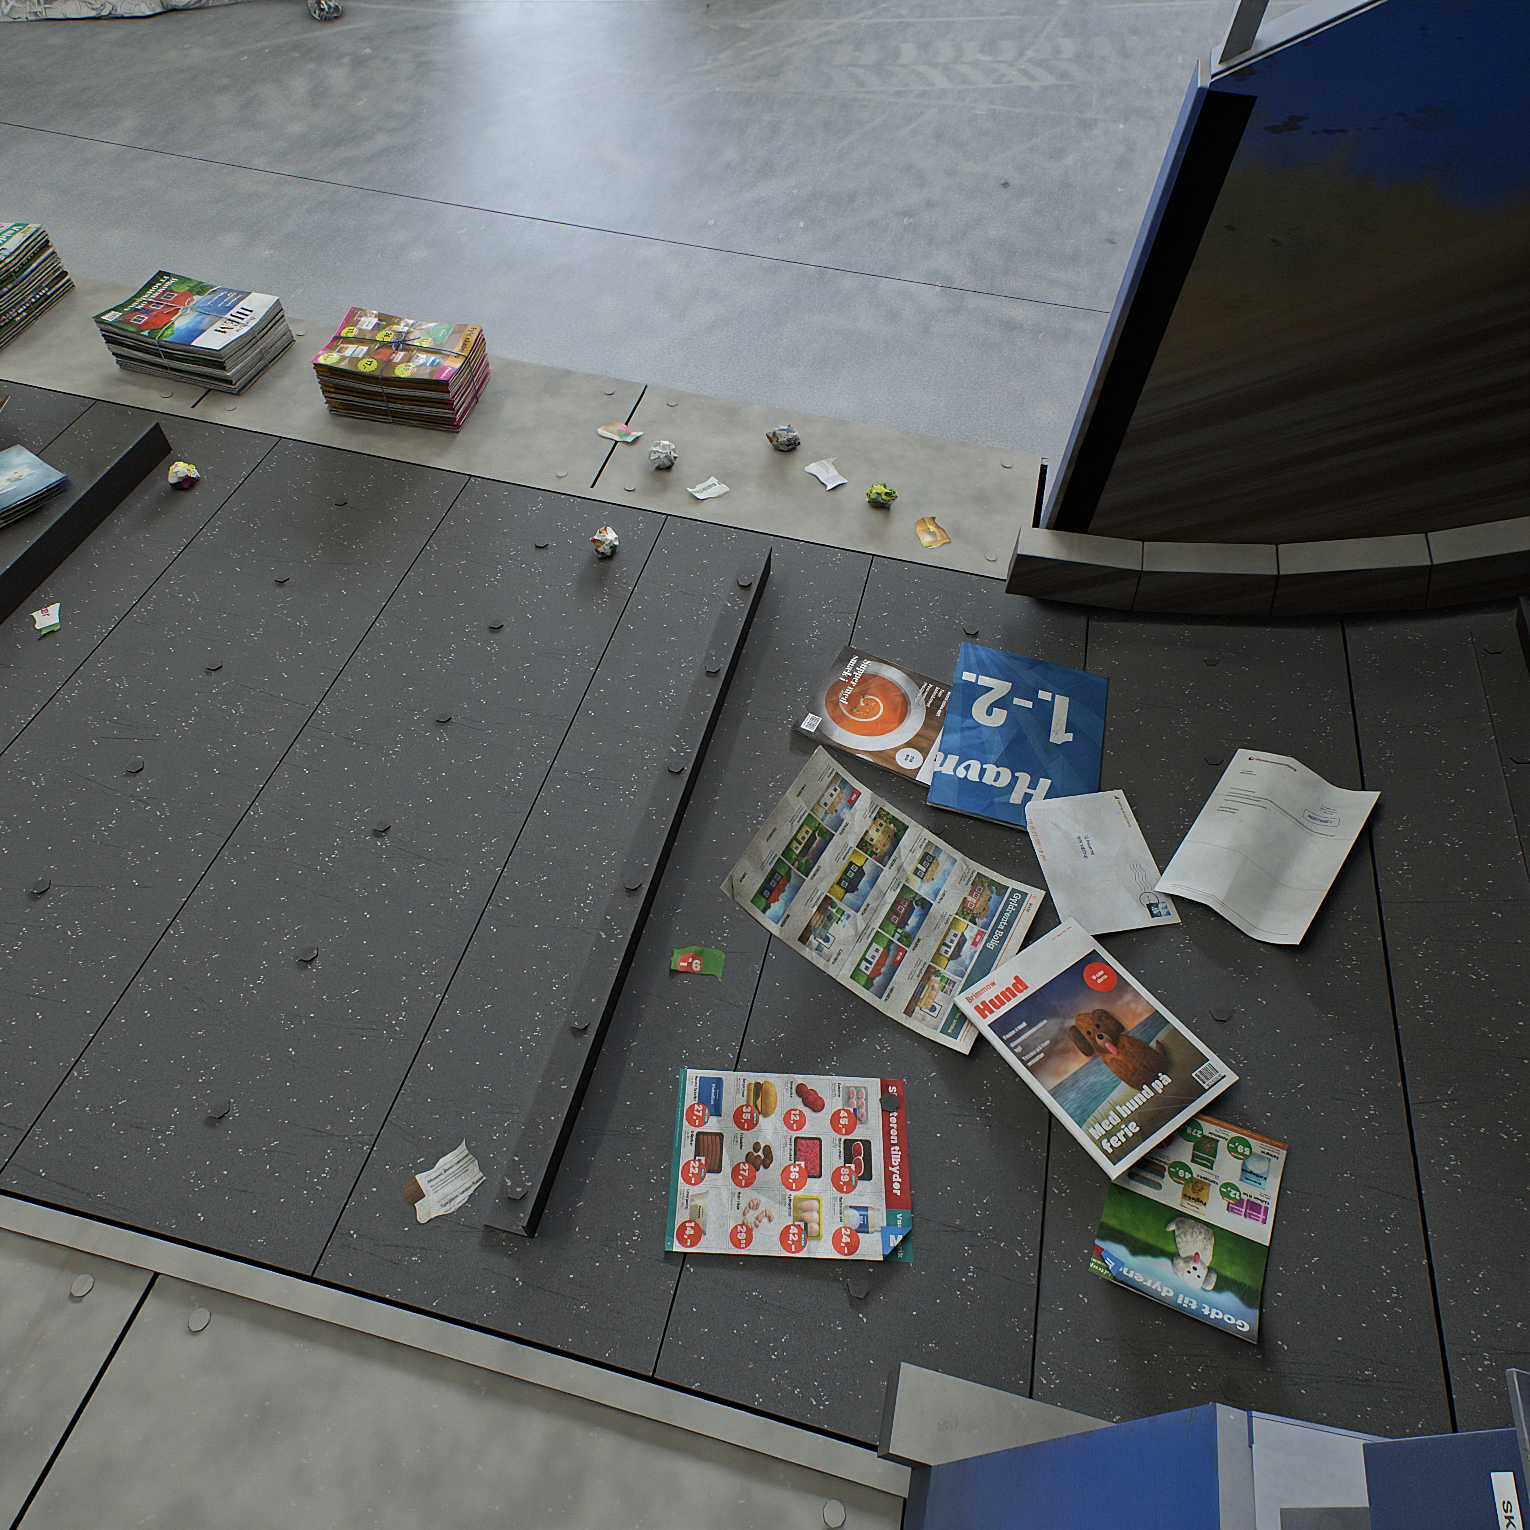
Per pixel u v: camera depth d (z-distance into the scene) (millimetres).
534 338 2265
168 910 1394
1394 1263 1116
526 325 2294
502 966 1362
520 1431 1064
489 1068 1280
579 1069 1219
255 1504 1023
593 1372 1092
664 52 3219
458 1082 1268
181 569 1781
